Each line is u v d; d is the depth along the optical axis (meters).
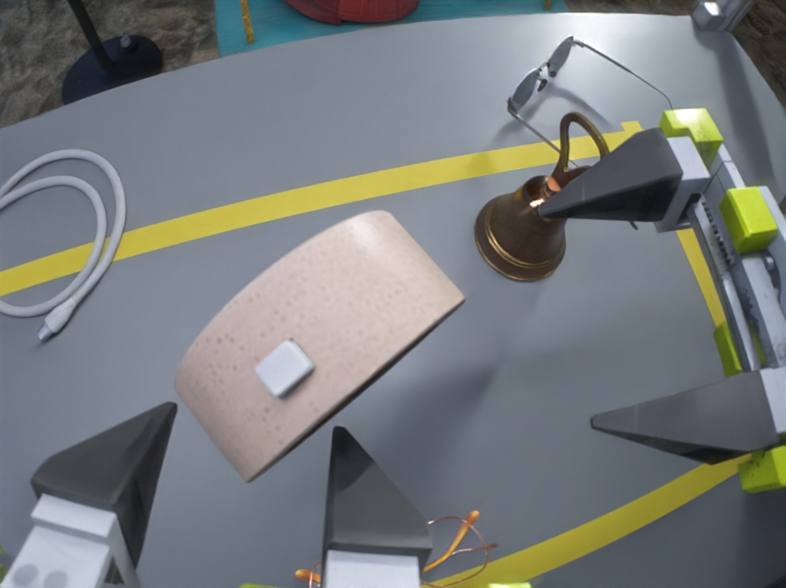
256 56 0.435
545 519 0.324
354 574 0.113
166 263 0.363
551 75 0.434
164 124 0.404
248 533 0.307
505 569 0.311
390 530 0.123
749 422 0.136
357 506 0.131
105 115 0.404
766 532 0.325
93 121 0.402
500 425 0.344
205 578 0.294
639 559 0.316
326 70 0.433
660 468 0.340
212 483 0.316
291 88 0.424
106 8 1.372
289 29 0.710
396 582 0.113
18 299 0.343
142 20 1.355
